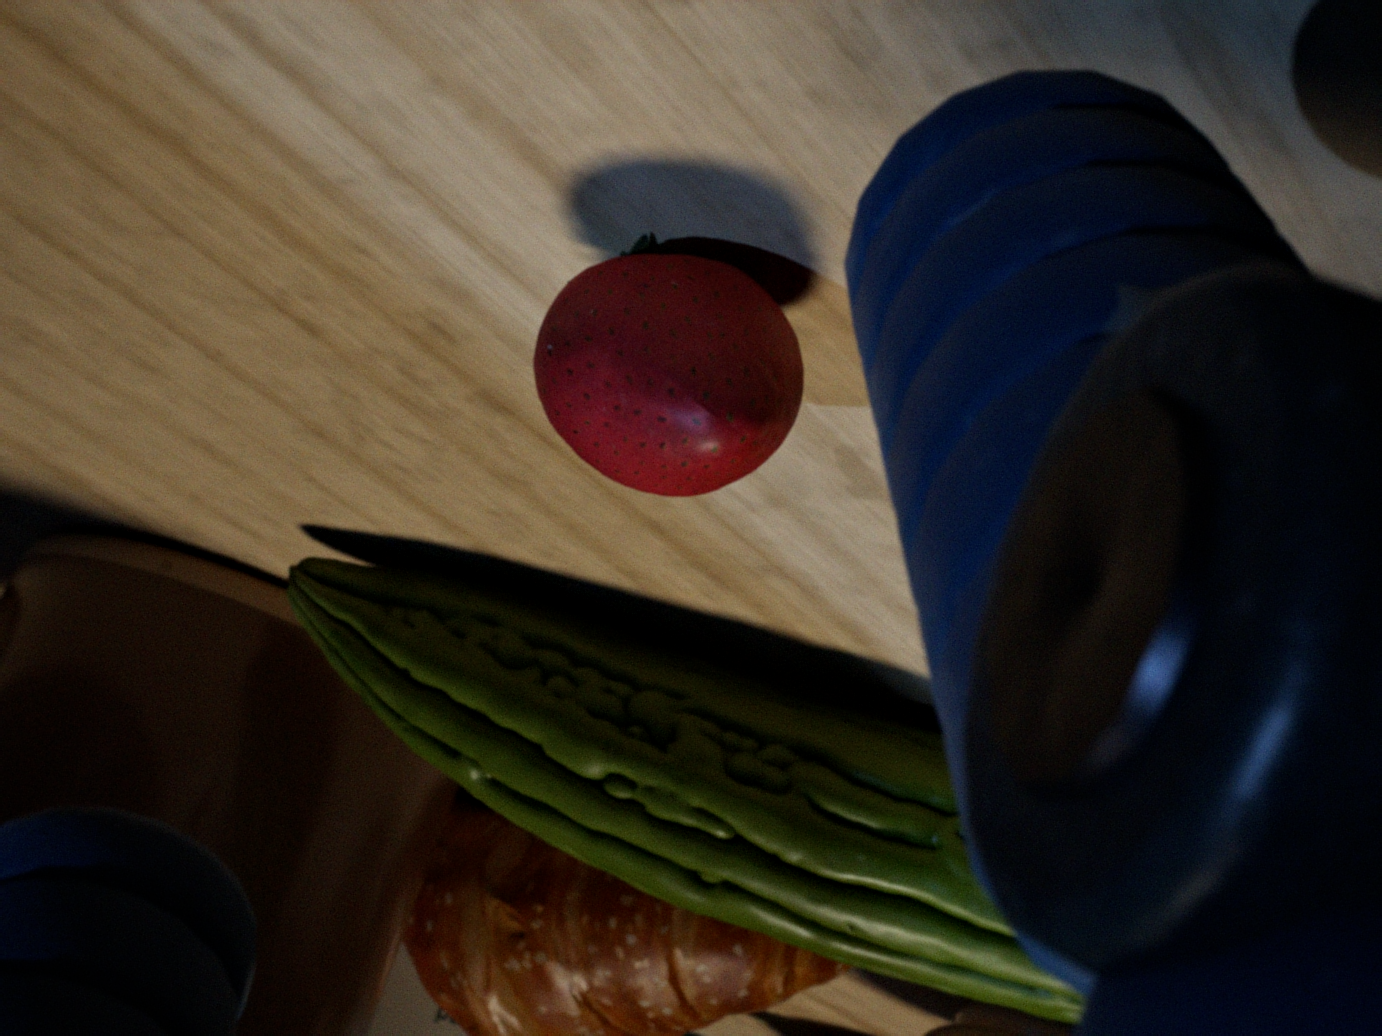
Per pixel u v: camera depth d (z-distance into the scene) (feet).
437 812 1.151
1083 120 0.214
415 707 0.889
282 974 1.032
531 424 0.729
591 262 0.588
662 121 0.500
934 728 0.916
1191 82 0.414
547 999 1.383
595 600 0.910
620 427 0.502
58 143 0.639
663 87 0.485
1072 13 0.407
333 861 1.059
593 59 0.484
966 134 0.224
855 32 0.438
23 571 1.122
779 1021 2.144
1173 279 0.175
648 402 0.493
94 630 1.053
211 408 0.840
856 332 0.239
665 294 0.509
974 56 0.431
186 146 0.609
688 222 0.545
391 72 0.524
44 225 0.710
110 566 1.073
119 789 1.012
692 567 0.819
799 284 0.557
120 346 0.805
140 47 0.559
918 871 0.819
